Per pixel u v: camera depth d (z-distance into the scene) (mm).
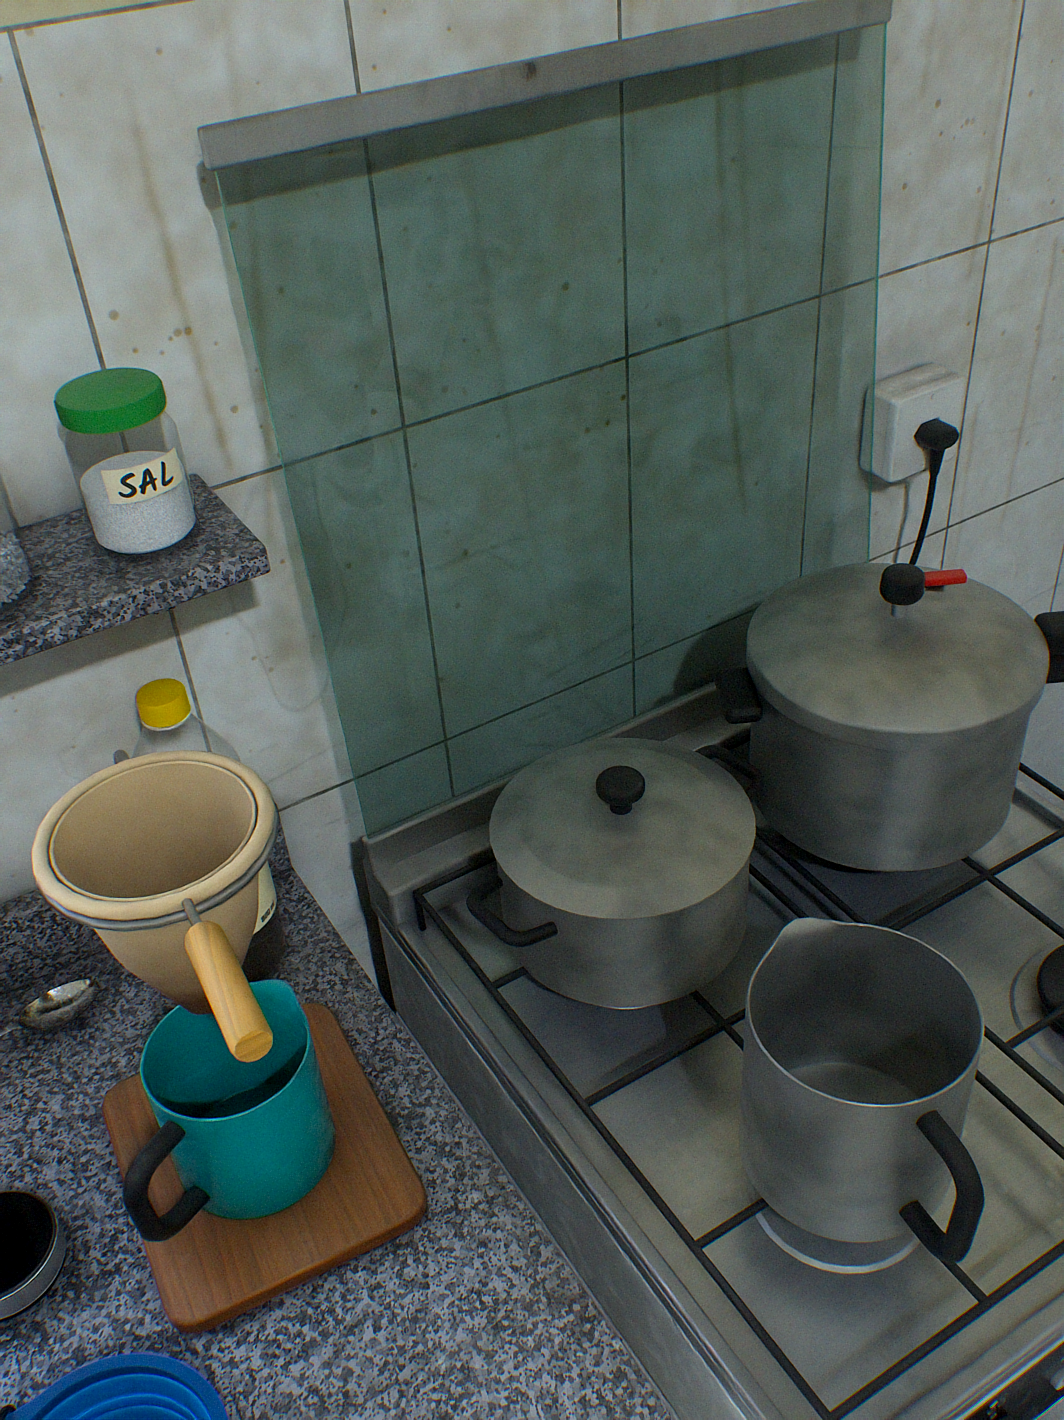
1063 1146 873
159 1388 747
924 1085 844
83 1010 996
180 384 881
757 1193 857
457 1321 797
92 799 732
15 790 970
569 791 951
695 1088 926
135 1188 765
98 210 800
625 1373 767
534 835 921
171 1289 810
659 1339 852
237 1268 818
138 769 742
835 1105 706
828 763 968
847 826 993
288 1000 856
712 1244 835
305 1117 821
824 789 984
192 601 969
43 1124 927
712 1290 811
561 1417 750
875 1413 749
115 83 770
